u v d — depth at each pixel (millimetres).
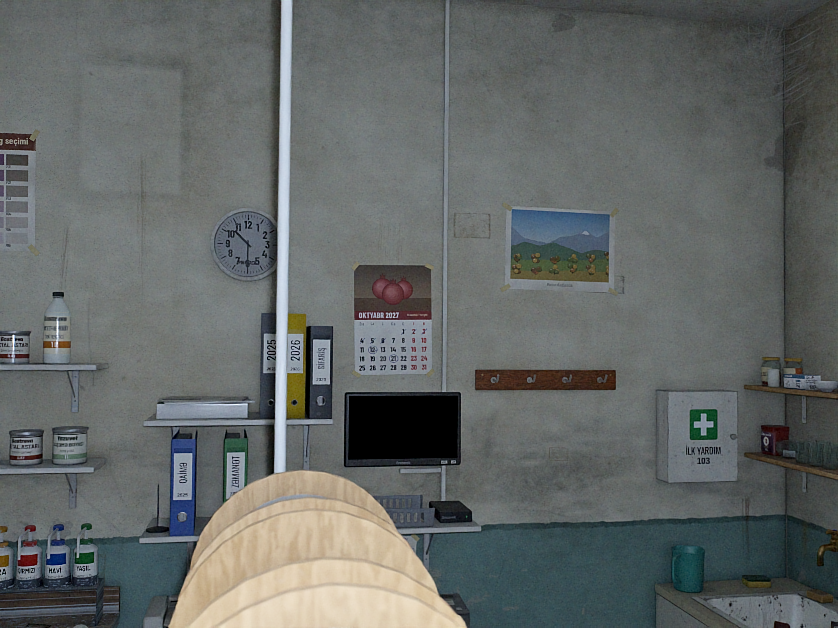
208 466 3017
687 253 3399
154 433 2986
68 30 2973
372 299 3148
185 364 3013
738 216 3448
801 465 3061
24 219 2925
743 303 3440
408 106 3198
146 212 3004
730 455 3290
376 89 3177
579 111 3330
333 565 688
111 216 2981
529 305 3265
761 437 3386
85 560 2785
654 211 3377
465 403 3205
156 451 2985
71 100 2967
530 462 3246
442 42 3232
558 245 3295
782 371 3464
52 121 2953
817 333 3272
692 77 3428
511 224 3261
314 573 685
